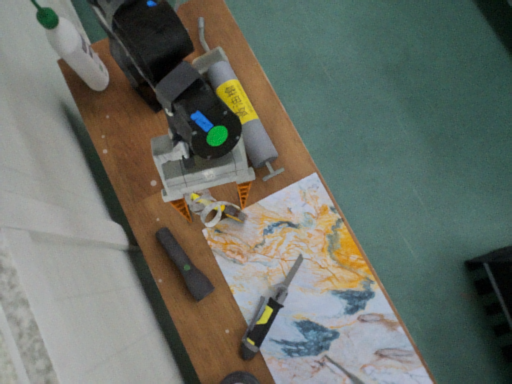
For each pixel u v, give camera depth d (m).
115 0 0.363
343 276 0.790
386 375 0.755
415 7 1.808
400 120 1.702
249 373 0.752
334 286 0.786
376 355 0.762
